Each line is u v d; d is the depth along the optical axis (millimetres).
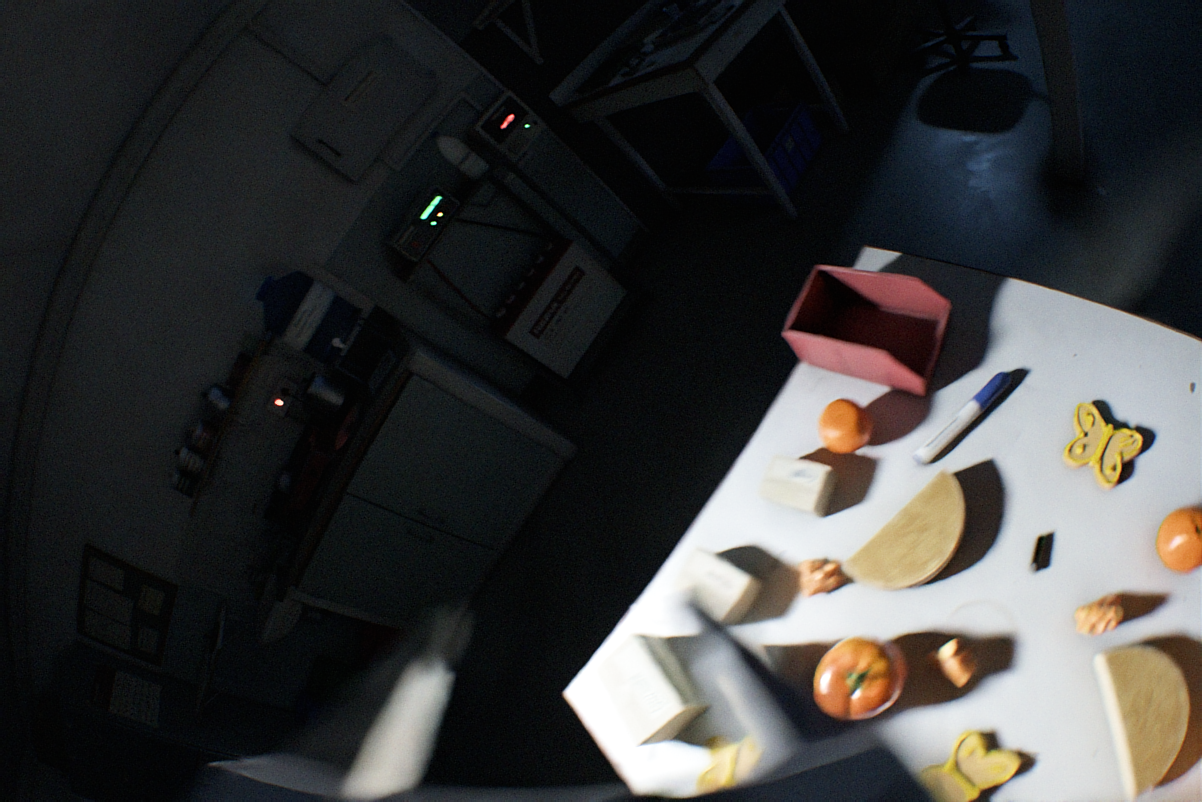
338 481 1435
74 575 1196
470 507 1776
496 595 1899
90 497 1225
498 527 1881
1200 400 208
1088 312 328
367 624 2111
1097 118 908
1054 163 1021
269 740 1804
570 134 1992
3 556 879
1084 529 269
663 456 1670
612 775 1160
